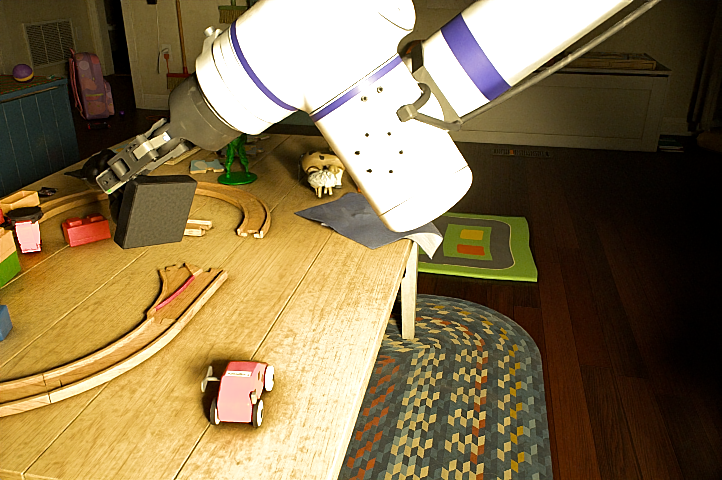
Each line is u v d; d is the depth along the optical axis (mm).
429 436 1374
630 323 1820
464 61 641
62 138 2781
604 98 3449
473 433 1385
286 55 531
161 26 4285
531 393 1514
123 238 668
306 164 1218
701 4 3570
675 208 2687
